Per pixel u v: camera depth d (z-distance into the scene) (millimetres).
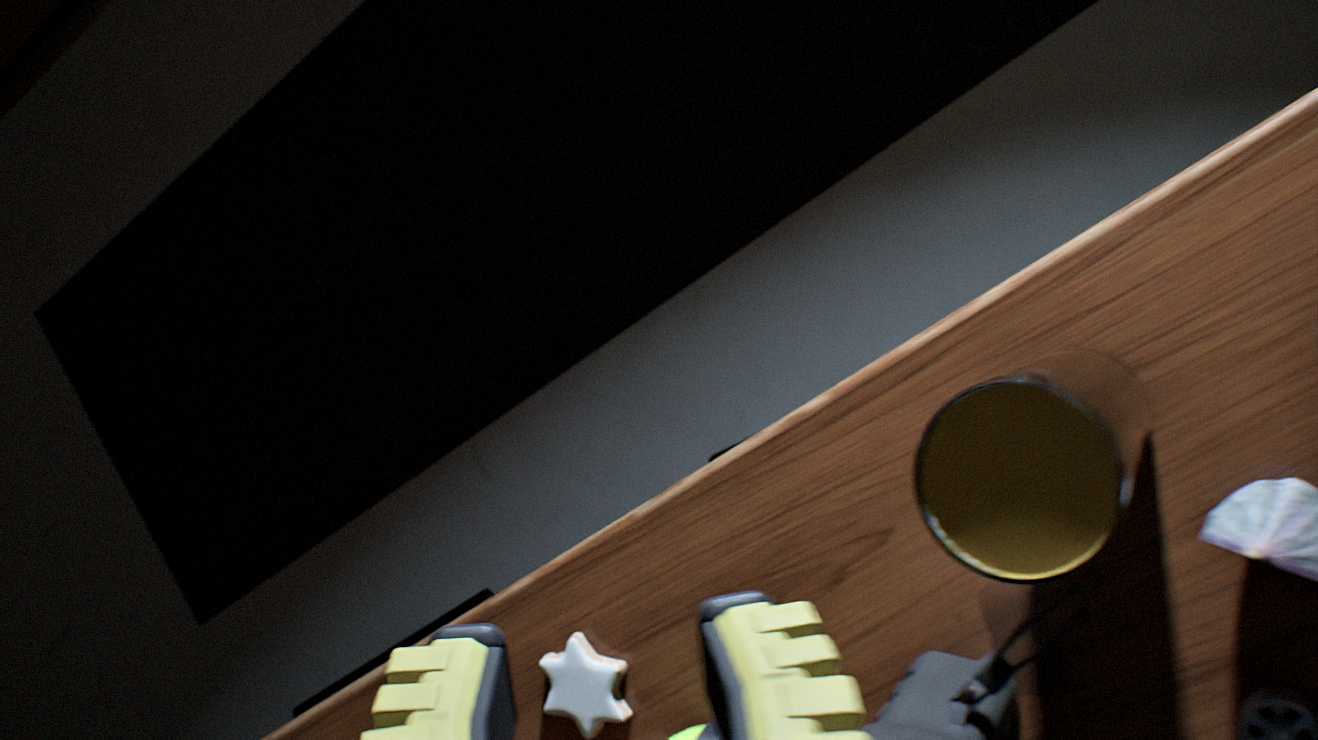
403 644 924
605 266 1669
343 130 1811
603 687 660
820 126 1529
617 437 1698
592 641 671
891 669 605
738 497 626
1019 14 1420
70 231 2060
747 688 218
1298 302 515
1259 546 488
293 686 1985
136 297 2012
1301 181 509
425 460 1828
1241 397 528
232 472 1976
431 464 1826
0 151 2102
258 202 1891
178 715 2095
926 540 590
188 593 2050
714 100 1578
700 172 1597
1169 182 531
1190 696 551
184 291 1971
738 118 1569
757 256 1586
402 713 219
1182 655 550
